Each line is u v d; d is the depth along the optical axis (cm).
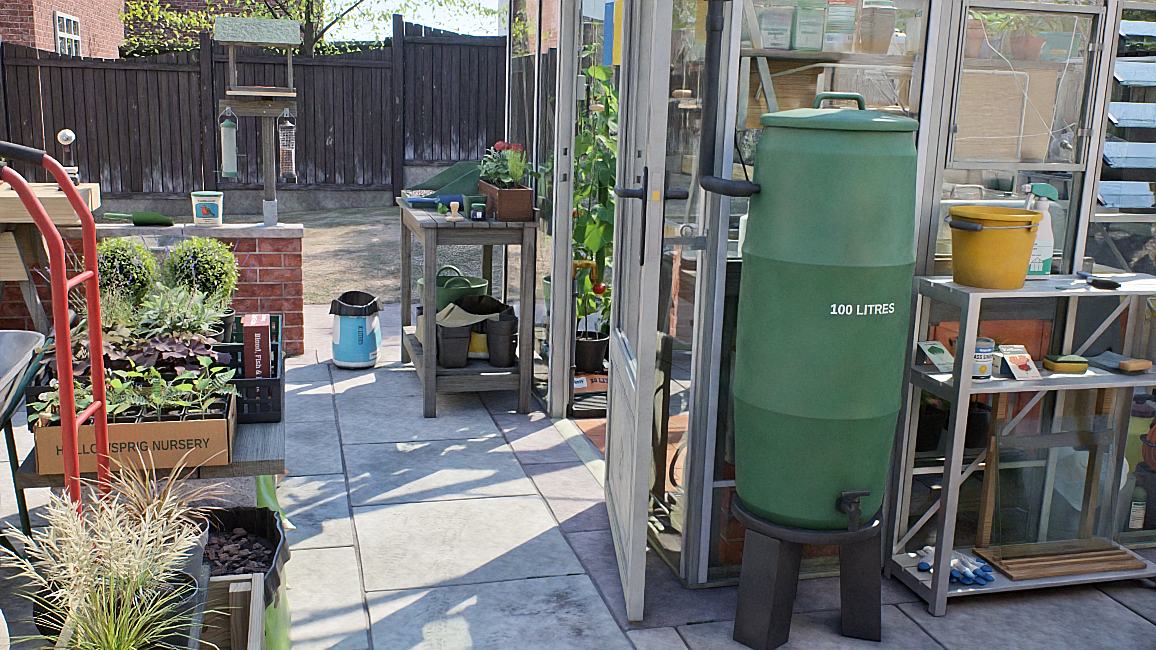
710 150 255.0
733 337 297.8
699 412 277.5
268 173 504.9
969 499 316.1
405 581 287.5
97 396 229.9
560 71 407.2
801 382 240.8
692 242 268.4
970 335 261.7
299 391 461.6
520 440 406.4
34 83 1053.1
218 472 250.9
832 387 239.4
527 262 426.5
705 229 268.6
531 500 347.1
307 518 326.5
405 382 481.2
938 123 276.8
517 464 380.1
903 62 276.6
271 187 506.6
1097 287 274.3
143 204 1101.2
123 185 1093.2
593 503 346.2
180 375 269.0
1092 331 381.0
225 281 335.7
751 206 248.6
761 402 247.4
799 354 239.7
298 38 483.4
